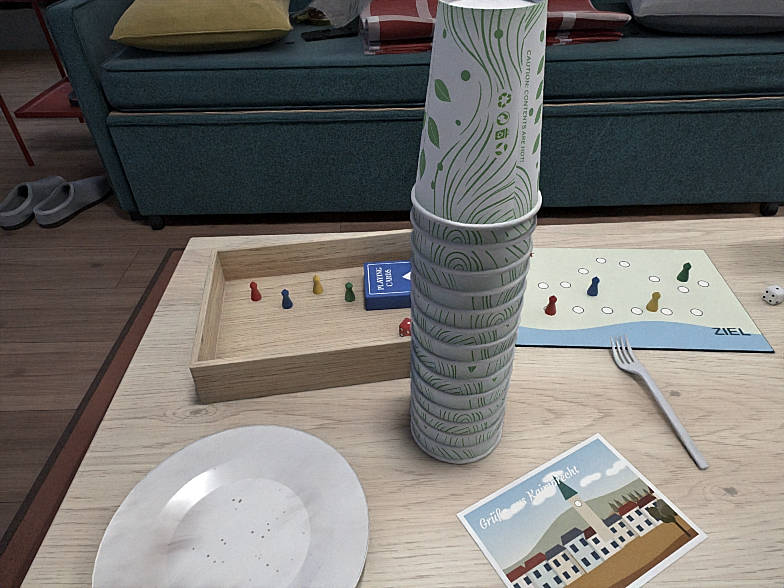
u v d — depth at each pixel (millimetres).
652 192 1490
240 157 1422
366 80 1319
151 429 484
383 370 512
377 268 623
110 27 1409
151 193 1488
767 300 598
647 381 498
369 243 639
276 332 571
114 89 1333
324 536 393
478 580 377
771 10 1287
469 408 408
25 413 1049
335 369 502
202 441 452
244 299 615
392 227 1545
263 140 1393
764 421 476
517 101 273
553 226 732
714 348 543
